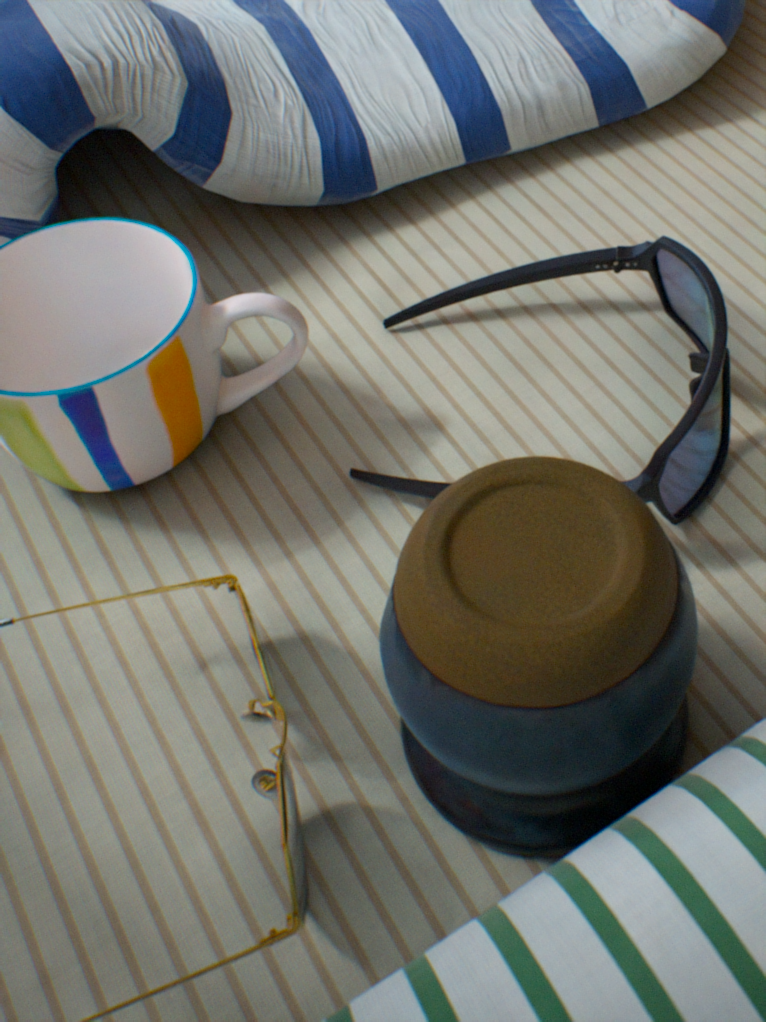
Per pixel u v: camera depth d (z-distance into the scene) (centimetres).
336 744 42.5
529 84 63.9
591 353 55.7
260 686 44.1
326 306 58.0
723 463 50.9
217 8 65.7
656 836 31.3
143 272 52.4
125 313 54.0
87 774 41.9
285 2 66.7
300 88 61.3
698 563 47.9
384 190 64.2
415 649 35.2
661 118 68.4
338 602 46.5
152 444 47.7
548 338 56.3
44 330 52.6
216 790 41.4
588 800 39.6
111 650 45.2
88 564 47.9
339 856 39.8
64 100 53.1
